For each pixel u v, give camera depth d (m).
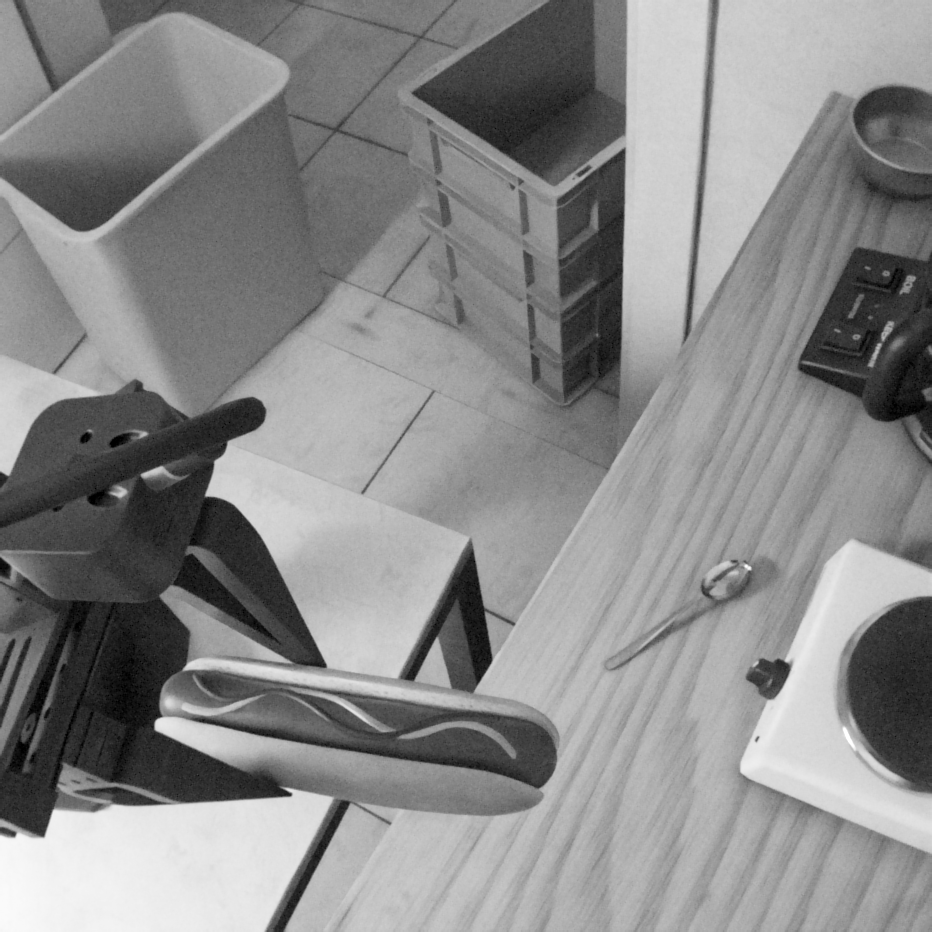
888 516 0.806
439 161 1.676
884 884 0.688
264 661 0.446
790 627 0.774
